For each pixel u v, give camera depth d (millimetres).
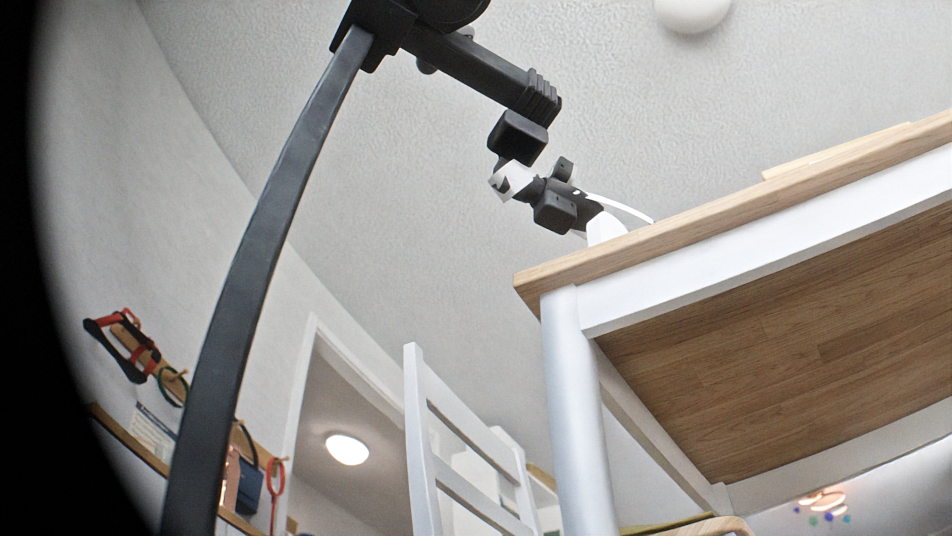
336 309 2443
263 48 1842
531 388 3101
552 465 3534
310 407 2772
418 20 789
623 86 2378
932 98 2825
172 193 1577
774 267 717
